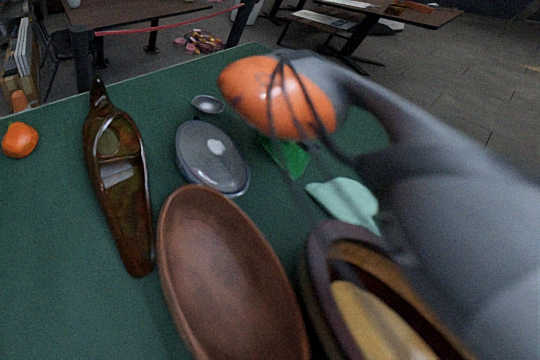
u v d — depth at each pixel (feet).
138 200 1.189
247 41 7.013
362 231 0.793
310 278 0.697
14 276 0.934
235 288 0.878
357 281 0.794
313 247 0.754
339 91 0.751
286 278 0.756
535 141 3.527
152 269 0.929
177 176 1.321
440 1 10.086
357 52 6.288
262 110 0.741
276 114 0.715
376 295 0.765
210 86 2.120
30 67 3.993
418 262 0.392
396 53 6.216
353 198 1.184
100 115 1.490
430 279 0.376
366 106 0.688
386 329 0.282
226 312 0.825
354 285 0.320
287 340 0.686
